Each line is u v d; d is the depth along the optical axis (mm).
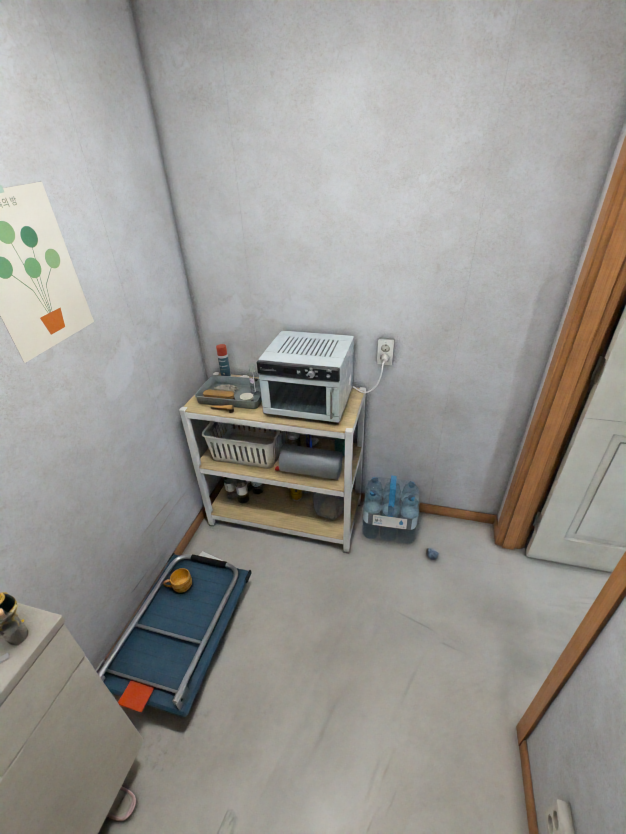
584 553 1962
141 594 1873
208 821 1317
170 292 1810
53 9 1135
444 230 1534
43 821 979
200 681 1540
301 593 1958
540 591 1925
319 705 1573
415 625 1813
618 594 936
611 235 1282
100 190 1368
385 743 1468
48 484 1309
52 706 963
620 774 864
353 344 1833
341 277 1732
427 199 1493
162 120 1576
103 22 1299
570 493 1796
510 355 1729
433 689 1604
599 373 1499
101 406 1491
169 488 1992
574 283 1494
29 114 1105
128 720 1269
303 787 1377
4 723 843
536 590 1930
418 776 1390
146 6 1393
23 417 1196
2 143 1047
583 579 1968
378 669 1671
